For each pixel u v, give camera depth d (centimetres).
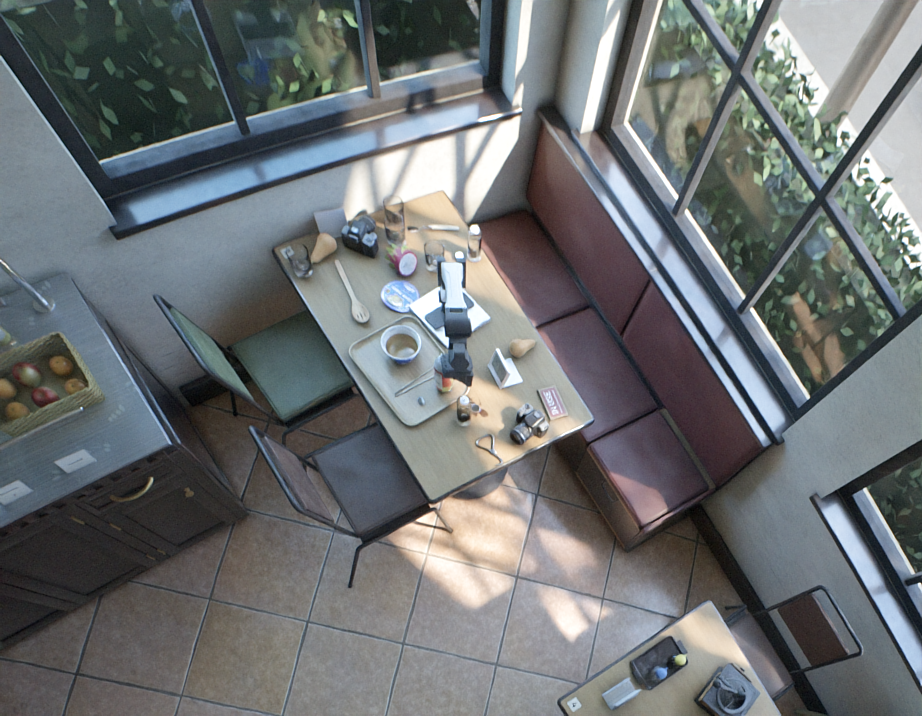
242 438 245.8
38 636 215.3
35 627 206.0
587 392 249.3
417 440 199.1
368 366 195.8
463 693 265.1
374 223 196.4
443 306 199.0
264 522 245.8
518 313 214.6
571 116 203.1
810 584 255.3
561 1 170.0
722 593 308.2
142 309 185.2
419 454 198.9
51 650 216.3
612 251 221.4
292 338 212.4
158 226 163.4
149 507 188.9
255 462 246.9
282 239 194.9
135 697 224.4
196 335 175.9
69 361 153.5
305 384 212.6
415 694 258.8
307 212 190.9
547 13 171.4
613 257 222.9
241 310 212.4
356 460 216.1
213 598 237.0
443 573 267.4
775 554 264.9
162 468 175.6
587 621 285.4
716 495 277.6
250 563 242.7
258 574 243.3
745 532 275.2
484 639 270.2
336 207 196.1
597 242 225.4
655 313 223.2
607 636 287.6
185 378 225.4
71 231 149.0
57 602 201.5
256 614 241.7
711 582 307.0
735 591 310.6
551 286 250.1
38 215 140.2
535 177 230.4
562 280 251.5
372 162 187.7
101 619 222.9
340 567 254.0
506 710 270.1
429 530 267.2
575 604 284.5
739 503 265.6
